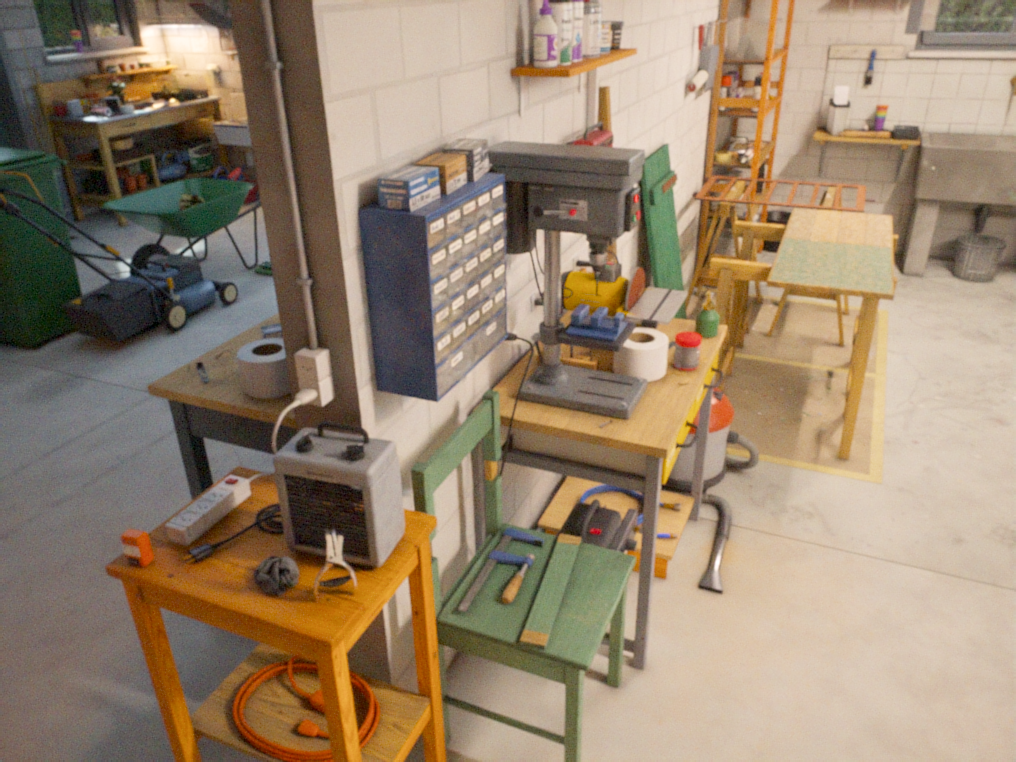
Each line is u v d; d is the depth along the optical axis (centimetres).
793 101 556.7
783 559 280.0
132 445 356.5
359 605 149.3
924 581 269.0
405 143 168.4
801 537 290.6
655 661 239.8
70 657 245.9
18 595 271.2
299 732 182.8
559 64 214.9
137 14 716.7
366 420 172.4
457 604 197.1
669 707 224.9
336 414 173.0
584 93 266.3
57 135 654.9
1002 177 482.4
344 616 146.8
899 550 283.3
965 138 520.7
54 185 439.5
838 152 558.9
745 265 335.4
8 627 257.9
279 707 190.5
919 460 334.2
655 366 230.3
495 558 209.6
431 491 179.5
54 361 436.4
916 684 230.8
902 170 547.9
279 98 143.1
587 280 253.9
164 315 461.0
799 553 282.7
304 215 153.9
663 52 352.7
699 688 230.6
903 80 524.9
